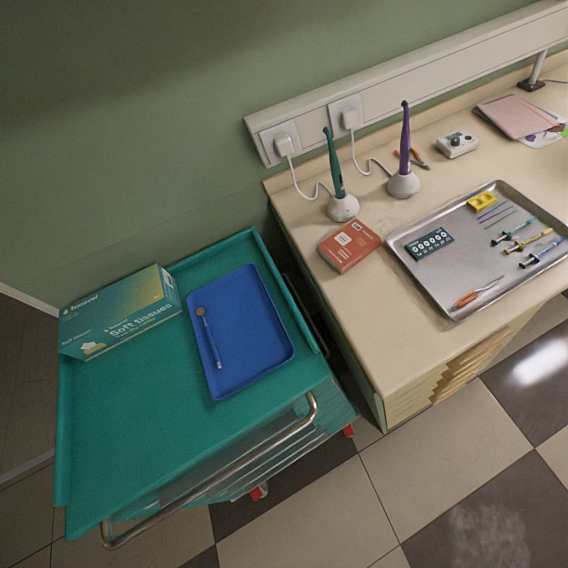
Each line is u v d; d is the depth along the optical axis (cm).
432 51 73.8
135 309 66.5
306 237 74.5
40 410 150.9
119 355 68.9
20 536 121.9
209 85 60.7
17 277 69.7
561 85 96.9
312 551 107.8
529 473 112.1
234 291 74.4
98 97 54.1
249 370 62.5
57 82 50.3
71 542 118.6
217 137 68.5
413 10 69.0
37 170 57.4
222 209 82.4
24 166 56.1
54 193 61.3
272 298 72.1
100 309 67.8
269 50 61.3
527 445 116.9
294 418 64.2
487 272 62.1
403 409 94.7
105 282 81.4
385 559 104.2
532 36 82.7
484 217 70.3
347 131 75.3
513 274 61.0
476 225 69.3
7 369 166.9
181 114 62.0
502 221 68.9
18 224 62.2
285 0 56.8
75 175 60.9
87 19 47.0
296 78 67.5
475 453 117.7
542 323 142.6
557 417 120.8
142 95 56.8
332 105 68.6
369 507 112.6
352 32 66.2
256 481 93.3
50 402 152.6
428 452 119.9
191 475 60.7
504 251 63.7
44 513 125.4
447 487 112.9
